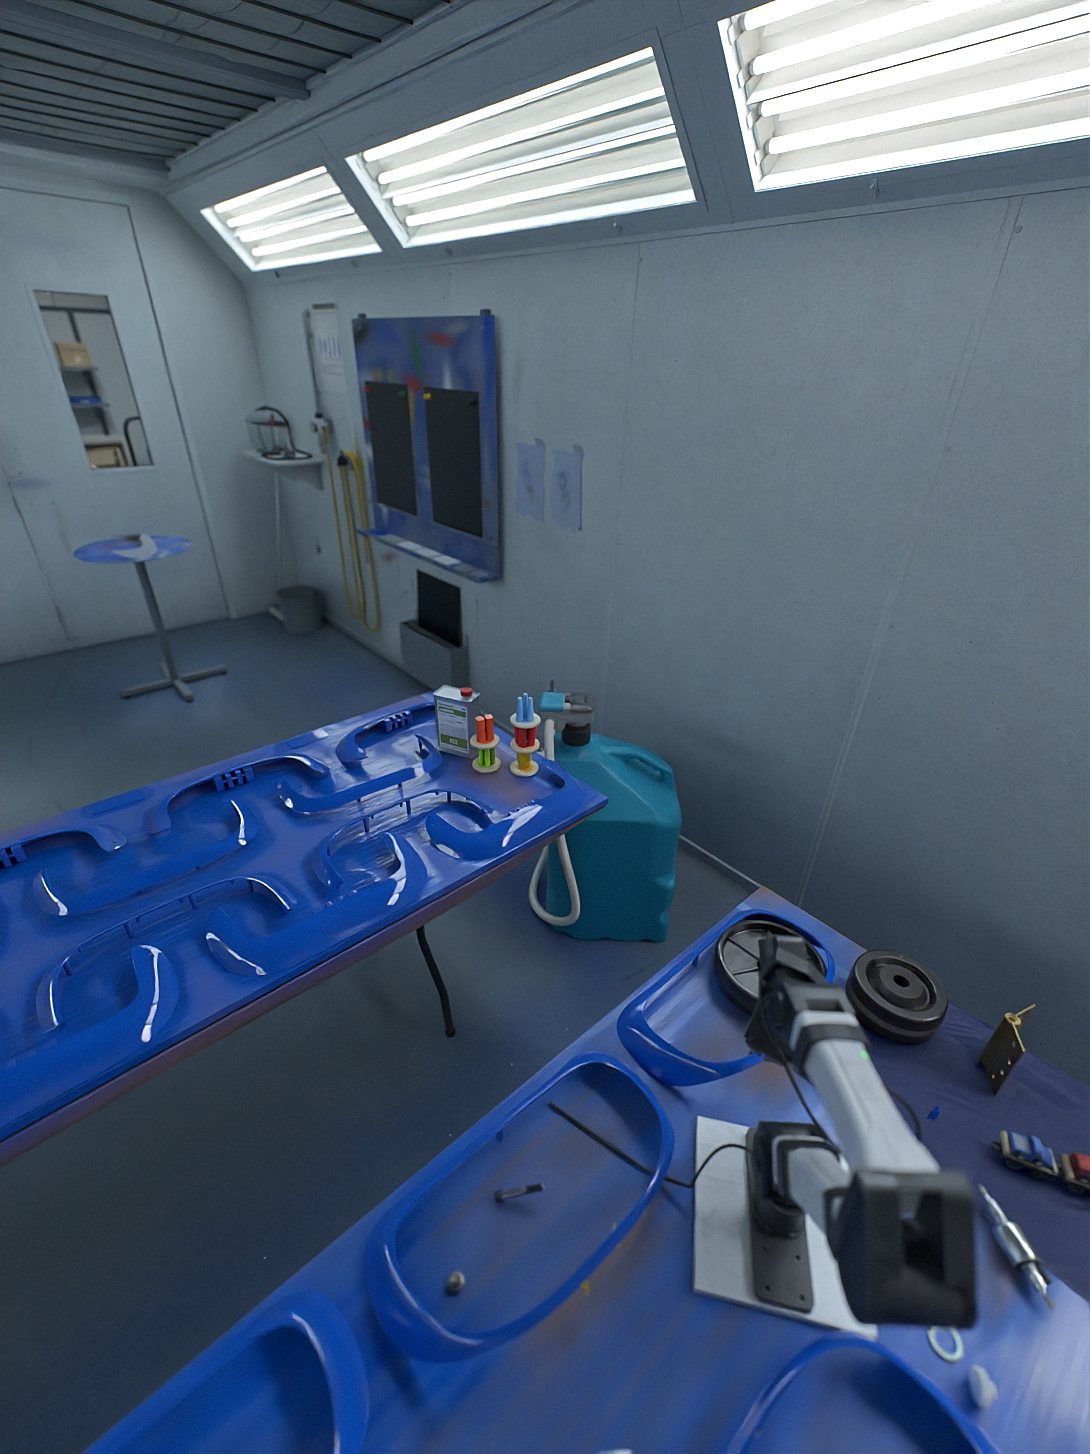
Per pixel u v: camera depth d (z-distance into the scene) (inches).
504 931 88.29
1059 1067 70.75
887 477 64.33
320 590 183.69
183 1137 64.40
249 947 46.26
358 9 66.21
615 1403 27.64
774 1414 27.51
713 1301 30.68
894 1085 40.05
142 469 157.89
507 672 126.15
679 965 46.02
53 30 71.68
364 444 138.68
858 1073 25.32
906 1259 21.22
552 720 76.78
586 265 82.49
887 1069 40.94
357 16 67.15
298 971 46.53
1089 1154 36.93
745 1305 30.52
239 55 77.28
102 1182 60.83
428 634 140.07
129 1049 40.41
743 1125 37.71
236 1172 61.82
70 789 113.37
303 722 135.81
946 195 53.86
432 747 70.63
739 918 49.92
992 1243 33.07
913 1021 41.09
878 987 43.36
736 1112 38.35
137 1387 49.12
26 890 52.15
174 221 143.69
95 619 163.96
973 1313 20.53
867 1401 27.94
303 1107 67.21
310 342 141.73
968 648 63.89
